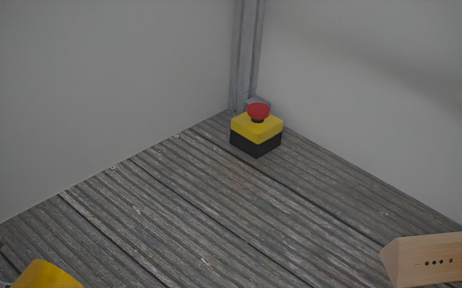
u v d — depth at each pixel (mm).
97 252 894
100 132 1005
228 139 1150
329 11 1014
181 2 1006
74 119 949
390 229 974
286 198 1022
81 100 943
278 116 1201
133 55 982
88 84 939
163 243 919
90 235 921
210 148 1124
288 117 1183
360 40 994
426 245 862
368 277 886
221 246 922
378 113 1027
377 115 1030
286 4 1074
